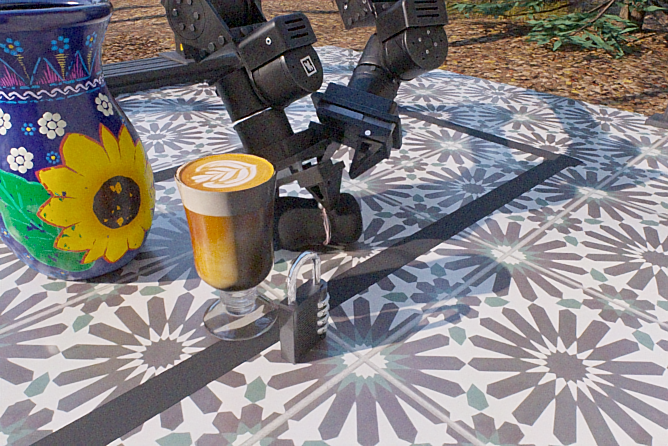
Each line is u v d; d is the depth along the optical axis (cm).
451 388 38.7
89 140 42.9
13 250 45.8
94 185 43.4
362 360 41.1
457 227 60.4
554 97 112.2
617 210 65.2
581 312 47.0
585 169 76.8
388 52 53.2
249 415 36.1
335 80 120.8
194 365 40.1
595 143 87.0
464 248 56.3
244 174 37.9
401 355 41.7
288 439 34.5
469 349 42.4
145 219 49.7
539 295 49.2
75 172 42.3
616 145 86.4
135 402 36.8
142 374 39.2
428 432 35.2
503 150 83.0
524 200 67.1
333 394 37.9
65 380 38.5
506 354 42.0
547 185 71.5
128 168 46.0
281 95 48.2
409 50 50.7
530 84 519.5
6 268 51.0
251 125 51.0
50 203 42.2
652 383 39.6
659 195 69.5
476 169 75.8
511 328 44.9
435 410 36.9
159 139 83.8
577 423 36.1
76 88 42.0
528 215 63.5
